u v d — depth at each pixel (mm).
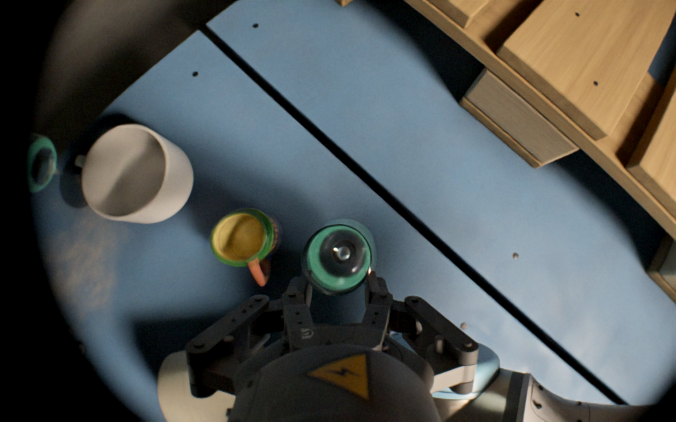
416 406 84
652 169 296
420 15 484
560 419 164
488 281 392
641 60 332
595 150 326
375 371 91
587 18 337
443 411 176
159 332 333
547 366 370
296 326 142
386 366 96
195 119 403
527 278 397
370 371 90
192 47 429
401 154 422
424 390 99
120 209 337
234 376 116
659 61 523
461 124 443
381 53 458
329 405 74
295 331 134
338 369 88
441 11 341
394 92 444
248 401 83
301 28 455
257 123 411
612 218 432
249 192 387
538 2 362
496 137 444
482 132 443
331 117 424
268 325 170
